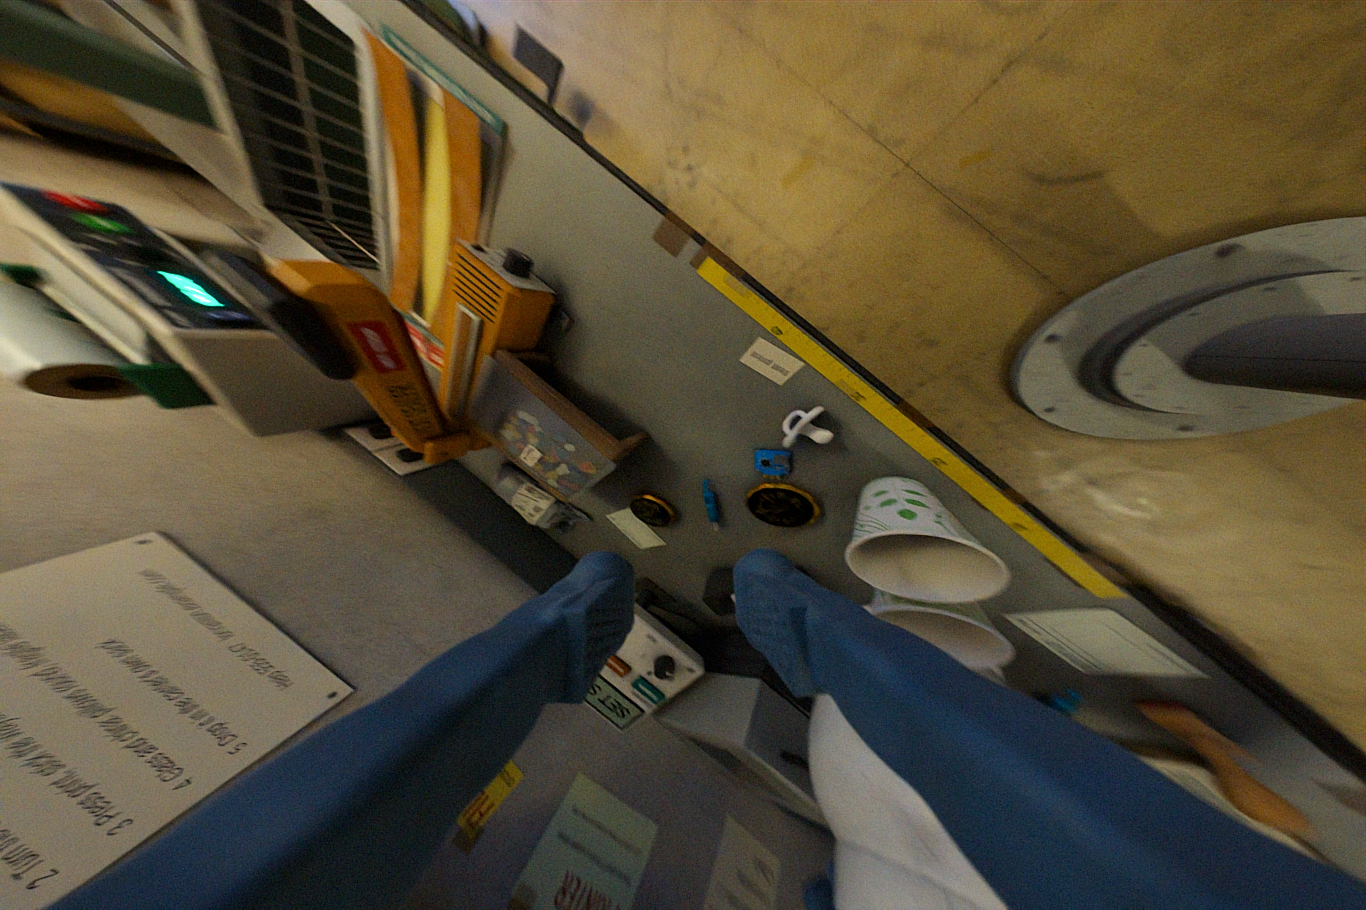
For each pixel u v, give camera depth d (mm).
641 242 245
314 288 191
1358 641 764
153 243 362
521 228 286
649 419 347
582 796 458
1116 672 266
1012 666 312
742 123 743
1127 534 853
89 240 343
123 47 371
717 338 260
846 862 191
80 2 498
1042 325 704
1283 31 442
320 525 502
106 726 309
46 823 269
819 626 63
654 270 252
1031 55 536
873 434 247
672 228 229
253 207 471
